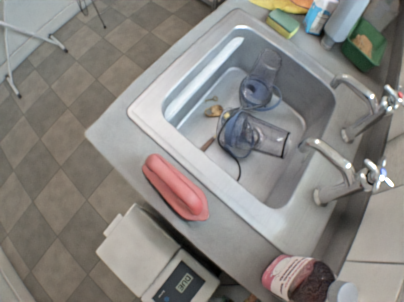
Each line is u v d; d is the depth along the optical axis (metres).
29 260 1.138
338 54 0.638
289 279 0.293
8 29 1.388
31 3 1.435
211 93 0.748
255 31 0.637
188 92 0.591
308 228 0.445
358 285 0.283
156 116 0.516
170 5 1.946
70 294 1.100
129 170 0.471
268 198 0.623
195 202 0.381
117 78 1.626
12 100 1.519
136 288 0.735
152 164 0.394
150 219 0.829
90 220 1.267
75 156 1.399
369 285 0.261
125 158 0.480
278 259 0.389
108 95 1.571
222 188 0.467
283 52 0.620
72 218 1.260
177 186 0.382
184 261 0.780
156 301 0.719
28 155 1.374
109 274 1.167
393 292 0.212
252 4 0.686
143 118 0.512
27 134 1.428
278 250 0.430
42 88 1.569
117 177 1.371
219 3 1.885
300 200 0.466
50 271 1.132
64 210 1.272
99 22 1.838
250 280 0.407
